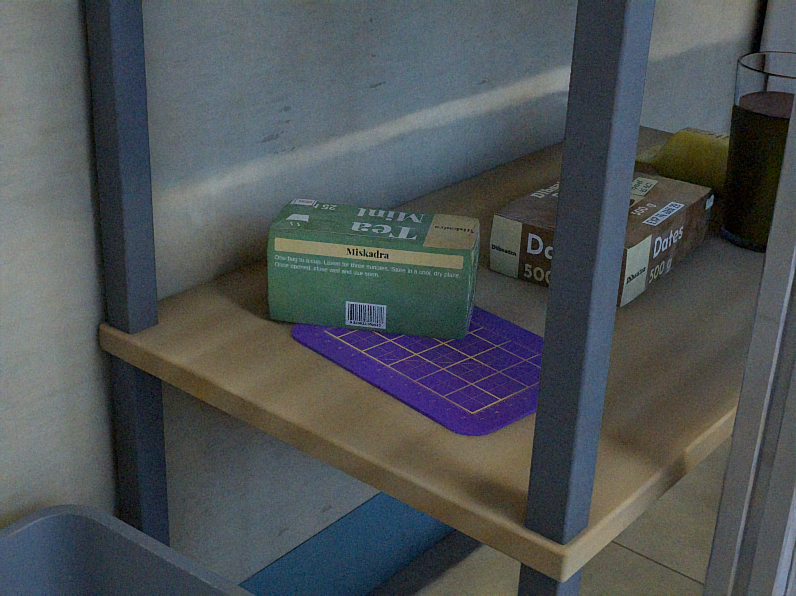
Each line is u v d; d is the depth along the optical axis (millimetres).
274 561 1065
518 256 898
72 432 831
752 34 1540
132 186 762
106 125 745
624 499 647
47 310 782
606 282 554
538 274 893
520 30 1117
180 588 751
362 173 997
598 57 508
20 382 782
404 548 1236
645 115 1371
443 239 790
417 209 1033
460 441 694
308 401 729
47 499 832
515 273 905
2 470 793
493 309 857
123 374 820
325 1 899
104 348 816
